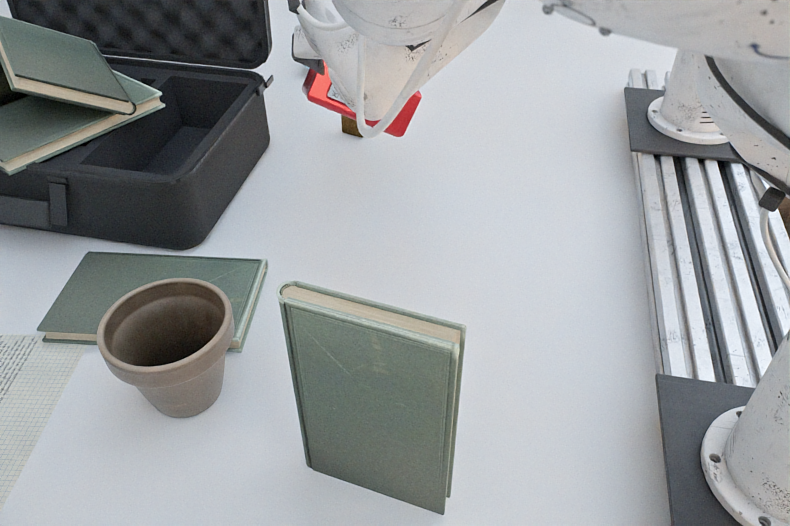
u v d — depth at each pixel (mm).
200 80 932
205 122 978
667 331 654
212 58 946
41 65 773
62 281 771
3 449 605
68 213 796
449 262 793
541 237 827
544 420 626
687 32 171
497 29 1302
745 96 314
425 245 816
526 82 1136
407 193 897
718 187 835
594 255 801
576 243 818
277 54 1222
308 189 905
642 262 791
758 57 177
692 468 536
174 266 759
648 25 174
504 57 1209
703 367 621
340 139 1001
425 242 821
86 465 593
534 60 1199
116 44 964
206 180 791
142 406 640
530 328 713
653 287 736
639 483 577
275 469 589
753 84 307
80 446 607
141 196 751
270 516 556
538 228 840
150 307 629
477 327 714
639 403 640
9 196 776
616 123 1032
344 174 932
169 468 590
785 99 294
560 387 654
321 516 556
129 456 599
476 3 402
